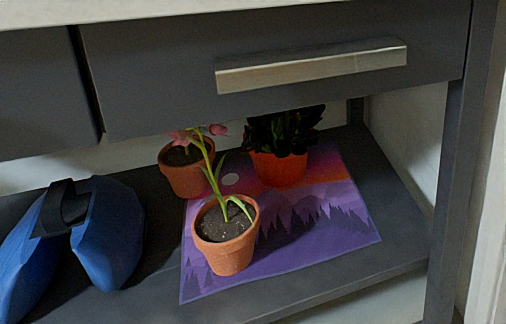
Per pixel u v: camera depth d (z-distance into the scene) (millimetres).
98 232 619
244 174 879
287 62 385
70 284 635
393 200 819
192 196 810
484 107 641
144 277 649
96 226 625
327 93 453
